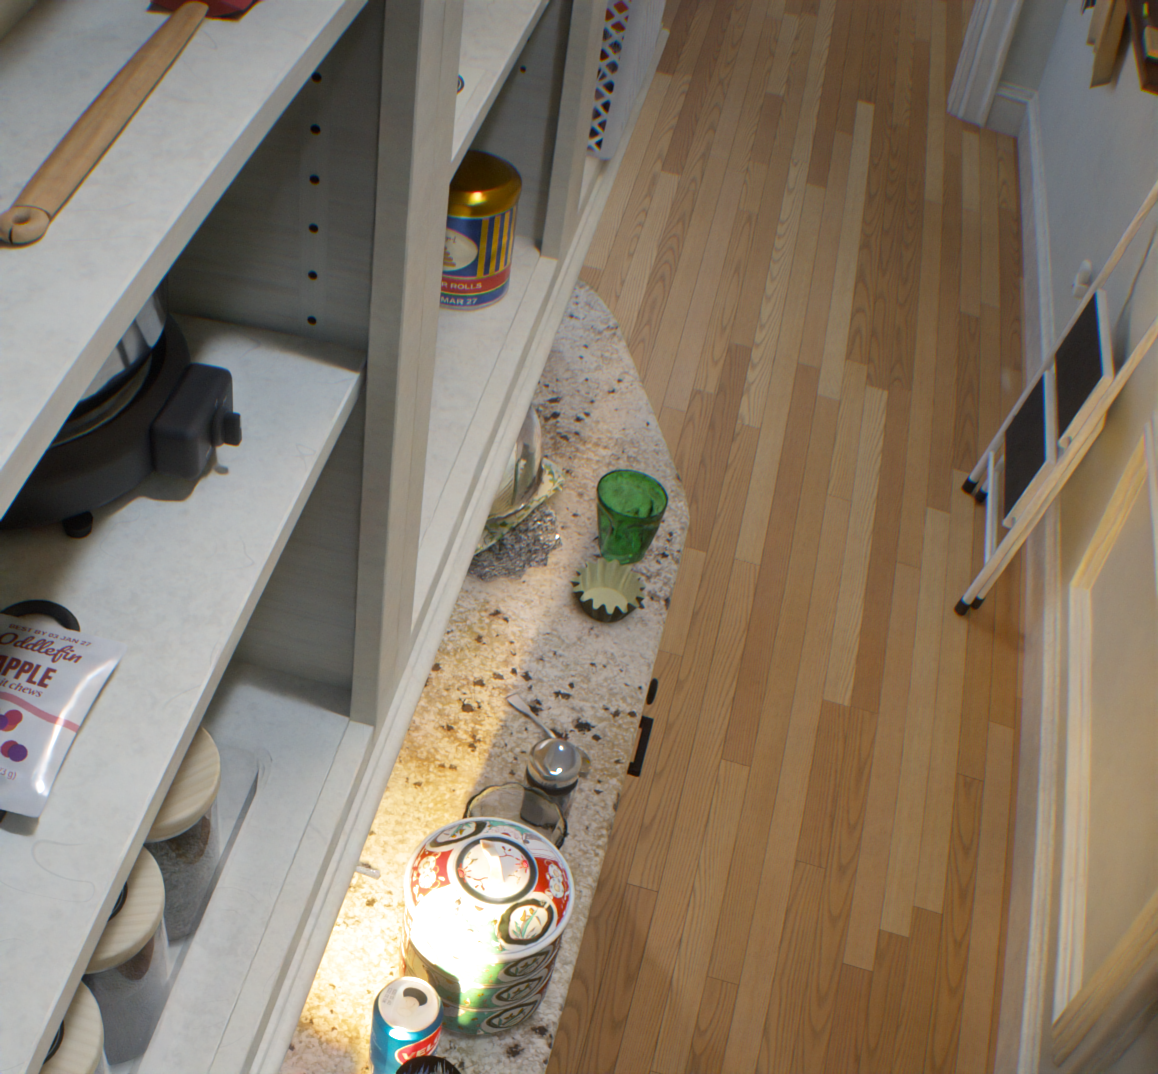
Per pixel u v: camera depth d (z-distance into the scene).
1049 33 3.979
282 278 0.847
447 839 1.471
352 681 1.083
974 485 3.327
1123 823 2.272
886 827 2.857
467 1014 1.523
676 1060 2.600
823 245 3.853
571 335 2.147
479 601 1.868
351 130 0.752
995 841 2.849
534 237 1.433
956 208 4.017
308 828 1.067
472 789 1.724
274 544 0.788
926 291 3.773
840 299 3.722
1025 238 3.924
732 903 2.762
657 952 2.706
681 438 3.397
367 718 1.110
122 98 0.548
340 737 1.107
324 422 0.835
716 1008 2.652
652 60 1.726
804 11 4.666
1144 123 2.822
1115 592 2.568
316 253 0.826
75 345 0.477
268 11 0.605
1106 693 2.509
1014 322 3.730
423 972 1.505
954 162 4.165
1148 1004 1.948
